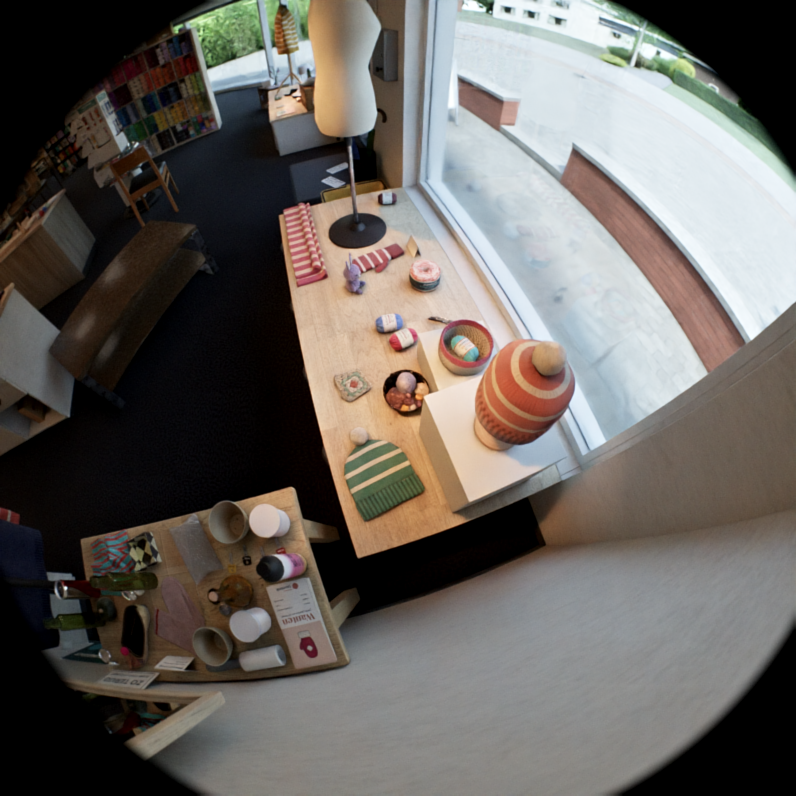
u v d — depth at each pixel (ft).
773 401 1.058
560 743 0.593
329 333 4.392
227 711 1.287
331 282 4.761
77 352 4.314
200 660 1.870
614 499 2.741
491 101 9.680
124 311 4.746
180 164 9.819
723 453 1.469
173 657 1.822
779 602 0.523
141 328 5.598
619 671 0.837
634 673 0.769
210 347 6.014
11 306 3.296
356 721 1.124
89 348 4.344
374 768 0.711
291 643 1.973
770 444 1.105
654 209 6.073
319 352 4.273
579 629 1.396
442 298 4.665
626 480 2.524
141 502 4.717
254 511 2.181
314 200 7.938
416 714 1.098
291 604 2.101
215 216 7.845
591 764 0.438
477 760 0.651
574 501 3.491
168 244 5.354
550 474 3.693
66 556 4.035
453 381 3.554
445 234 5.251
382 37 3.178
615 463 2.640
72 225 6.154
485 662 1.480
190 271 6.209
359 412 3.957
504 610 2.327
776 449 1.064
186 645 1.891
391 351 4.294
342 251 5.039
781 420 1.017
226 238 7.378
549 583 2.540
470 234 5.042
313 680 1.811
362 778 0.652
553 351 1.710
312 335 4.377
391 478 3.595
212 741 0.889
